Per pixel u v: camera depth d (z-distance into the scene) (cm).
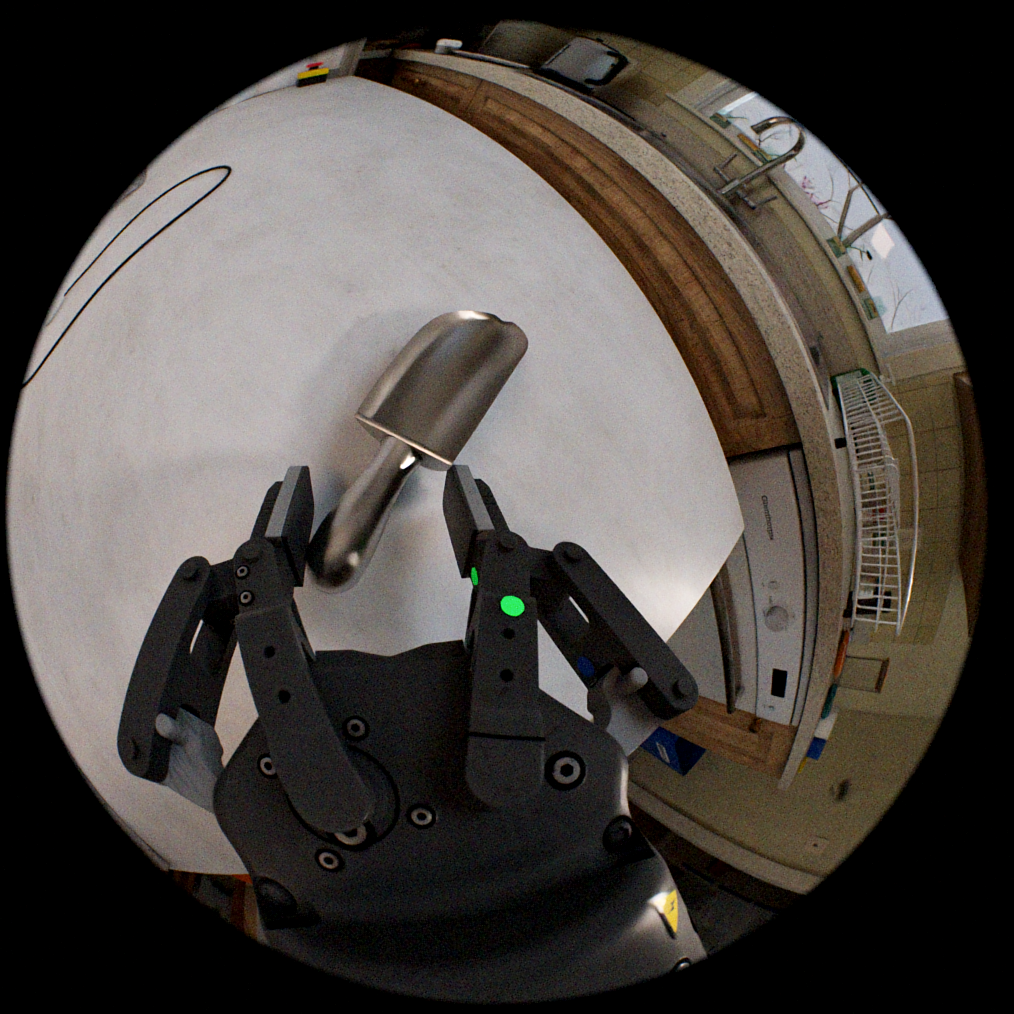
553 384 15.8
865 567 44.9
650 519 17.8
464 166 15.0
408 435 12.5
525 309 15.6
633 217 25.5
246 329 9.8
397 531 12.4
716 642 49.0
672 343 21.0
